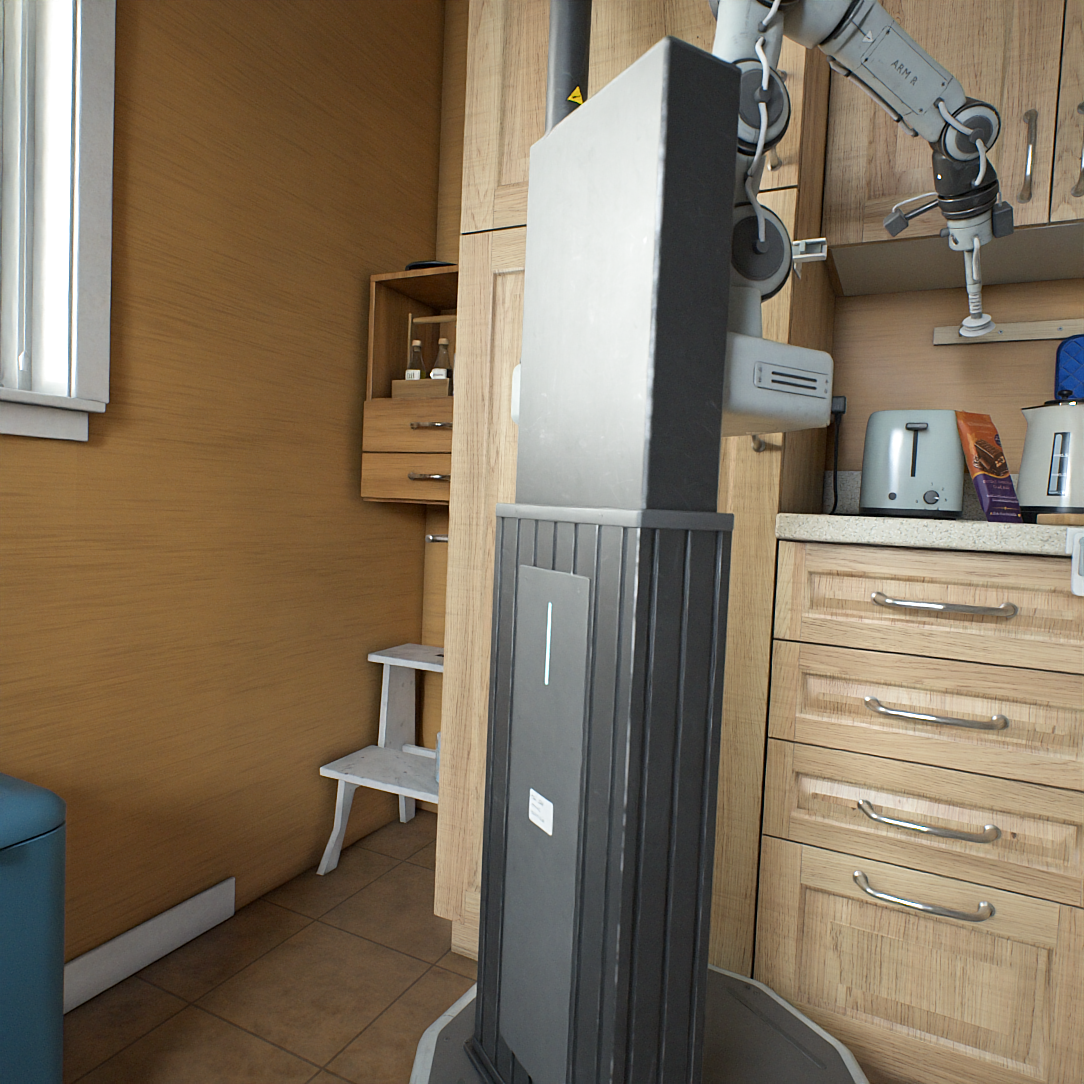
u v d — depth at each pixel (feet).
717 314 2.202
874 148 4.278
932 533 3.279
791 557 3.657
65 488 4.012
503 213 4.334
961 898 3.361
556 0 2.933
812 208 4.075
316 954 4.794
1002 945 3.313
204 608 4.856
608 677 2.161
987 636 3.294
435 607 6.994
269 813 5.472
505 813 2.716
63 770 4.095
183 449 4.645
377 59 6.026
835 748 3.614
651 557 2.096
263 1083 3.729
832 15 2.709
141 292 4.333
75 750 4.148
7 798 2.992
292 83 5.250
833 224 4.360
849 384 5.347
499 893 2.742
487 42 4.356
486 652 4.476
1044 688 3.203
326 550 5.841
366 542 6.266
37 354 4.096
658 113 2.078
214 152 4.715
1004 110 3.973
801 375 2.478
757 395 2.387
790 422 2.535
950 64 4.080
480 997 2.868
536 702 2.511
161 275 4.440
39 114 4.040
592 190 2.363
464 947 4.842
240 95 4.865
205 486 4.806
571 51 2.919
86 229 3.978
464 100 6.731
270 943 4.888
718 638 2.224
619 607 2.126
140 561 4.430
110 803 4.353
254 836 5.356
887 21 2.766
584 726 2.267
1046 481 4.195
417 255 6.654
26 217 3.755
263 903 5.360
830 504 5.357
